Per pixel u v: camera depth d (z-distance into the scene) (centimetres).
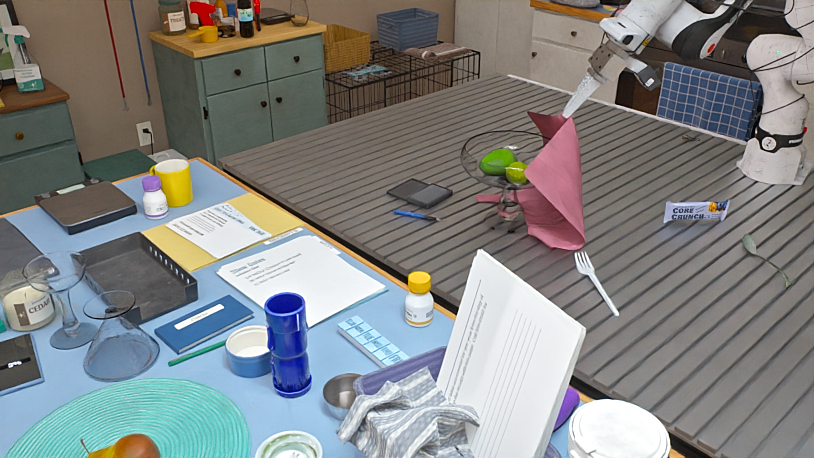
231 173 214.8
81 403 115.4
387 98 446.5
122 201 172.3
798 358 135.1
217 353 127.2
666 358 135.1
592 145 225.4
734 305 150.0
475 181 202.7
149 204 168.3
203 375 122.1
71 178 301.2
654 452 79.8
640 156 217.8
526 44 425.5
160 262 151.5
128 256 155.2
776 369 132.4
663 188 198.6
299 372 115.2
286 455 105.4
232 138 334.2
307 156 218.2
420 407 97.4
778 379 130.0
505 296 98.0
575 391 113.9
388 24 400.7
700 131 236.4
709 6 358.4
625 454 79.4
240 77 325.5
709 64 327.0
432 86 476.0
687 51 154.3
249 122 337.2
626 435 81.9
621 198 194.8
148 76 343.8
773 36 191.1
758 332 142.0
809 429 120.4
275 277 146.7
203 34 315.9
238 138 336.3
